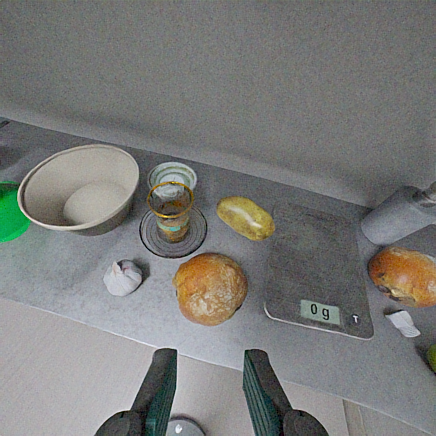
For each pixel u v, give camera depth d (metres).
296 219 0.366
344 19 0.225
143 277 0.294
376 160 0.346
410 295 0.284
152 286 0.288
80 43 0.308
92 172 0.371
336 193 0.430
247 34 0.253
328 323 0.265
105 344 1.003
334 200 0.433
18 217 0.310
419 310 0.307
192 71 0.306
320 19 0.228
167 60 0.300
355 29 0.229
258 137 0.373
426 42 0.228
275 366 0.244
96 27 0.286
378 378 0.248
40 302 0.255
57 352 0.959
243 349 0.253
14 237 0.302
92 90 0.367
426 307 0.311
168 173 0.409
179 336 0.254
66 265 0.288
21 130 0.456
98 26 0.285
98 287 0.277
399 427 0.745
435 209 0.302
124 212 0.318
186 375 0.968
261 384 0.083
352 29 0.229
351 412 0.914
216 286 0.237
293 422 0.066
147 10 0.258
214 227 0.359
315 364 0.249
